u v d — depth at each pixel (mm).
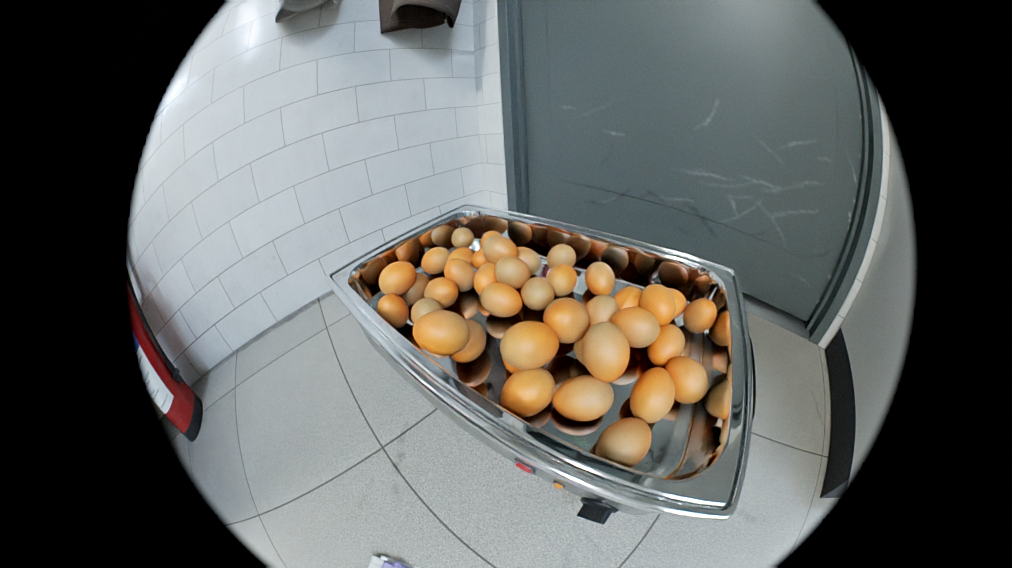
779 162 277
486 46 559
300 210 426
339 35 295
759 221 362
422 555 118
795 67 132
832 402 127
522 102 632
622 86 445
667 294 255
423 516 168
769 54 167
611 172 576
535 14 455
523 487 212
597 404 183
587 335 213
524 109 648
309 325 433
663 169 482
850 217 158
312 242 475
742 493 123
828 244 230
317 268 503
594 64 455
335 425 253
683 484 92
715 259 476
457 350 221
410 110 551
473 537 152
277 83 245
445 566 110
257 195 320
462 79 618
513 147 694
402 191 633
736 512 102
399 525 149
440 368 192
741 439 104
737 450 96
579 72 491
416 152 619
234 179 253
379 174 562
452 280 352
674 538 113
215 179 205
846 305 181
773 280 373
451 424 287
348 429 254
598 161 586
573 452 129
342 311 480
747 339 179
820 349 246
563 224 430
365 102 449
